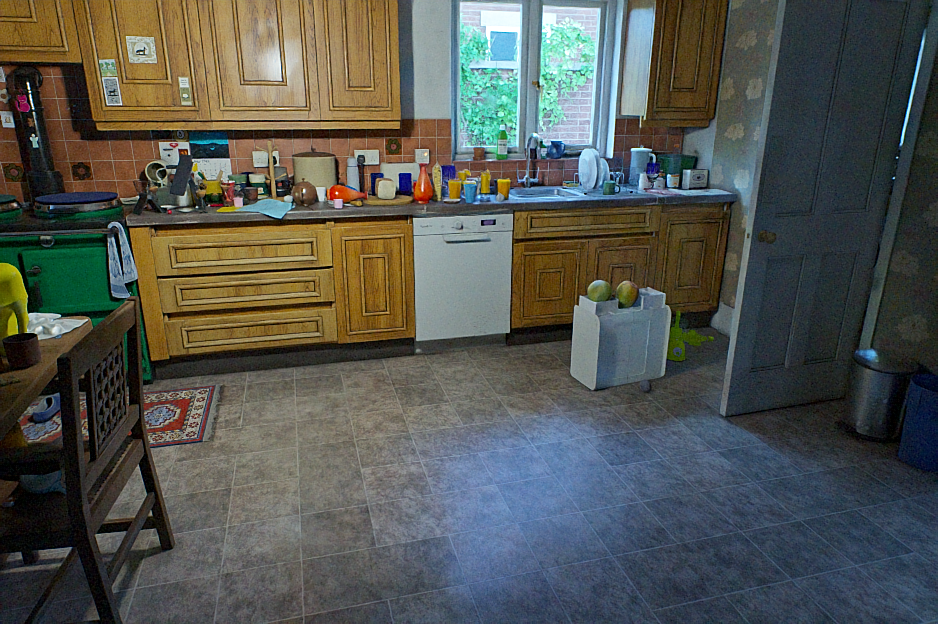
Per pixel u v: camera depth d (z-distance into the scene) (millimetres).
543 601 1976
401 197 3689
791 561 2153
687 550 2204
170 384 3465
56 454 1543
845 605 1966
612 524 2337
